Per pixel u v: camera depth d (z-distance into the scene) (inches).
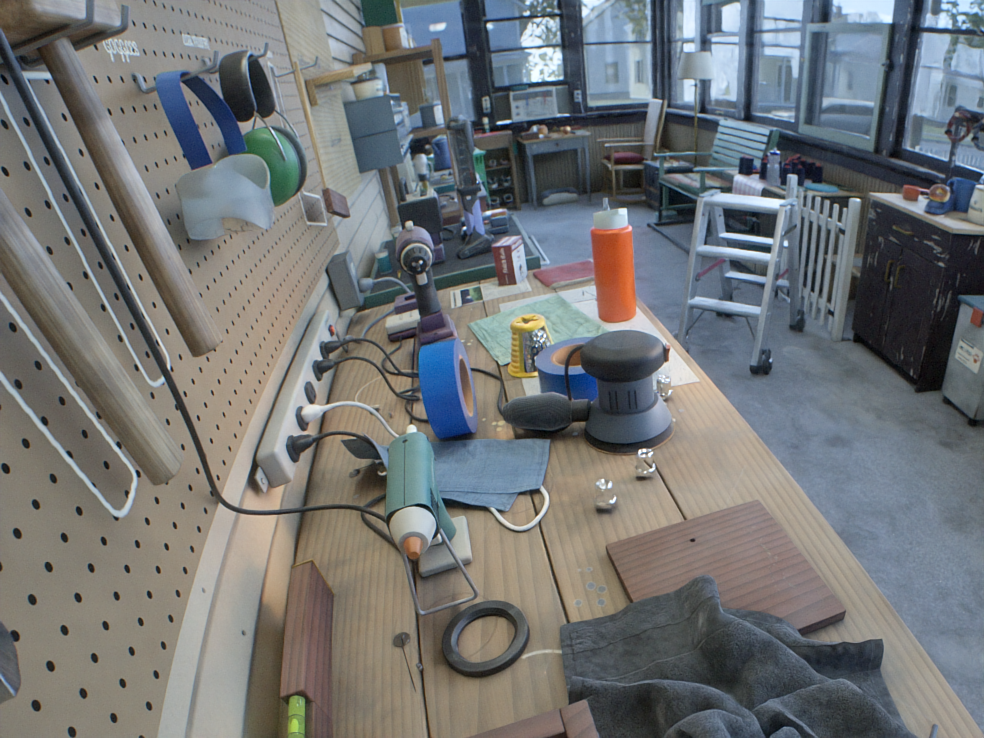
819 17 106.48
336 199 30.36
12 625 6.81
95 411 9.86
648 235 169.63
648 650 20.27
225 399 17.30
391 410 31.76
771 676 19.06
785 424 94.32
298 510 19.89
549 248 162.03
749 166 124.08
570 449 28.72
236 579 18.32
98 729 8.62
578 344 32.56
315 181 31.87
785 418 95.53
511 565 23.53
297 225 27.48
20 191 6.92
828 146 121.31
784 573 22.80
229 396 17.66
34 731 6.88
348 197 44.00
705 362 108.04
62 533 8.48
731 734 16.23
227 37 16.83
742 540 23.90
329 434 23.27
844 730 18.32
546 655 20.76
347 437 30.03
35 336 7.75
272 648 20.03
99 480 9.91
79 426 9.25
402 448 19.85
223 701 15.53
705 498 26.40
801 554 23.50
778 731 16.53
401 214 43.31
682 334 103.75
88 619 8.98
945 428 96.47
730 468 27.89
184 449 14.12
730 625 19.16
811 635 21.66
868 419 96.62
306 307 31.27
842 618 22.02
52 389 8.33
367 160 51.79
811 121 125.02
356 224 49.54
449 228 57.65
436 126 66.89
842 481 85.00
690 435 29.64
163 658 11.54
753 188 121.60
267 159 17.99
